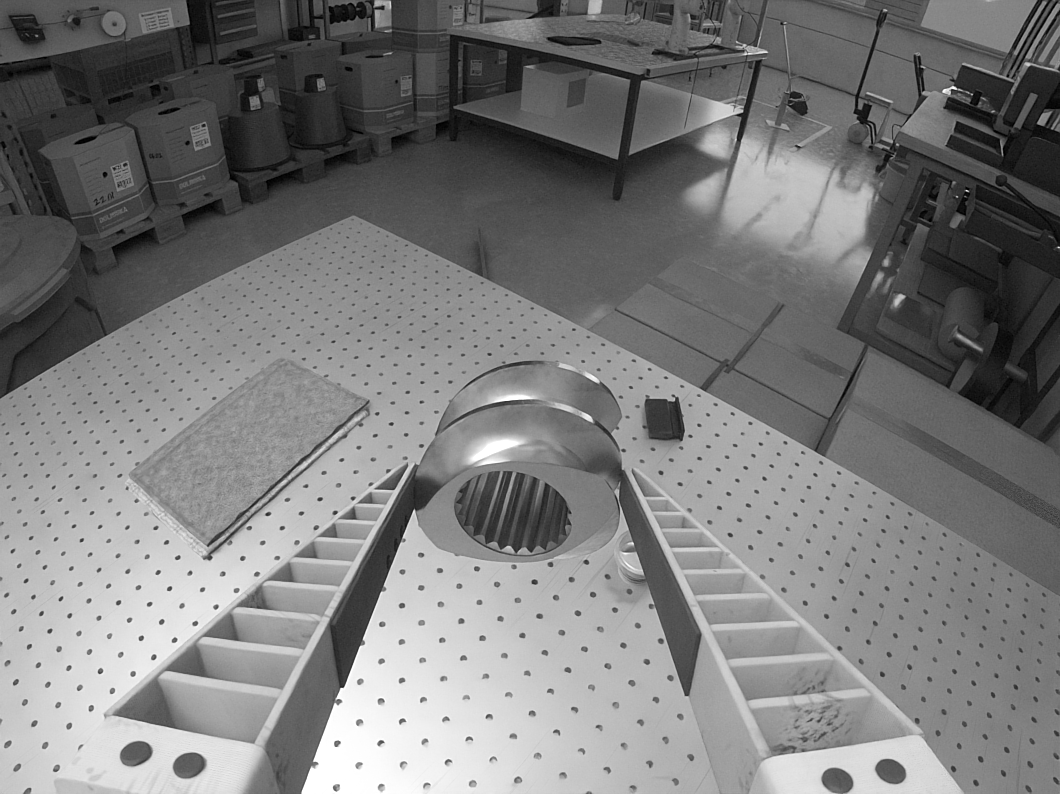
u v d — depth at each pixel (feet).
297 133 9.536
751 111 15.641
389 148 10.579
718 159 11.892
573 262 8.009
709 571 0.394
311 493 1.908
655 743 1.407
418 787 1.286
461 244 8.162
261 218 8.502
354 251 3.072
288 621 0.321
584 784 1.322
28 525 1.663
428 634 1.591
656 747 1.399
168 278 7.182
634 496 0.535
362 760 1.319
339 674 0.331
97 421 2.044
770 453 2.200
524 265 7.851
